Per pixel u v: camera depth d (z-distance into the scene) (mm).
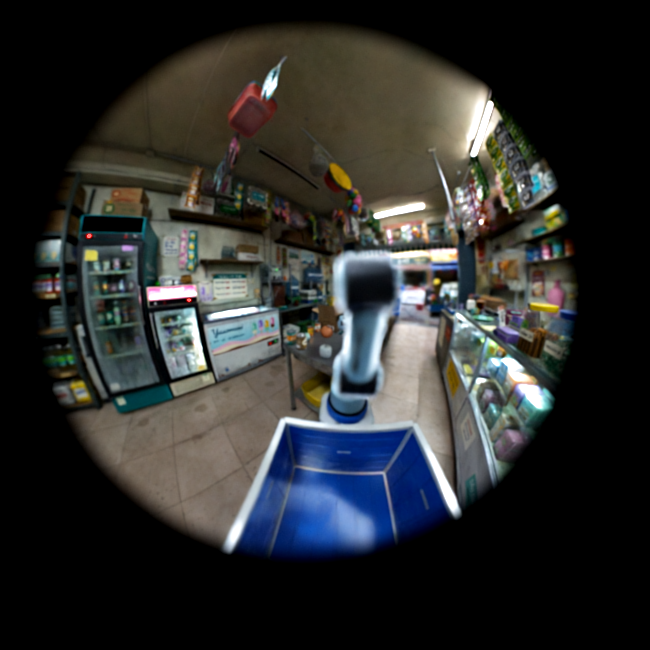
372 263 181
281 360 1926
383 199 2127
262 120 536
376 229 2248
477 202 463
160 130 487
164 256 1225
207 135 756
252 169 1412
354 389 243
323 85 451
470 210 573
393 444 316
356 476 340
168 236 1233
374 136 894
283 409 1020
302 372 1622
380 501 195
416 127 646
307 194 2139
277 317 1942
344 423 404
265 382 1408
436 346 1526
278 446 313
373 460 338
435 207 1989
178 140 677
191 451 464
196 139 754
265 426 820
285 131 905
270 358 1832
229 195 1590
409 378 1208
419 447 221
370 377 240
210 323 1253
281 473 289
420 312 3935
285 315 2811
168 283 978
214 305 1755
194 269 1489
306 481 340
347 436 354
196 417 765
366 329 206
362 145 1045
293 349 893
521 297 709
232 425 781
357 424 396
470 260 1853
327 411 479
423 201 1907
